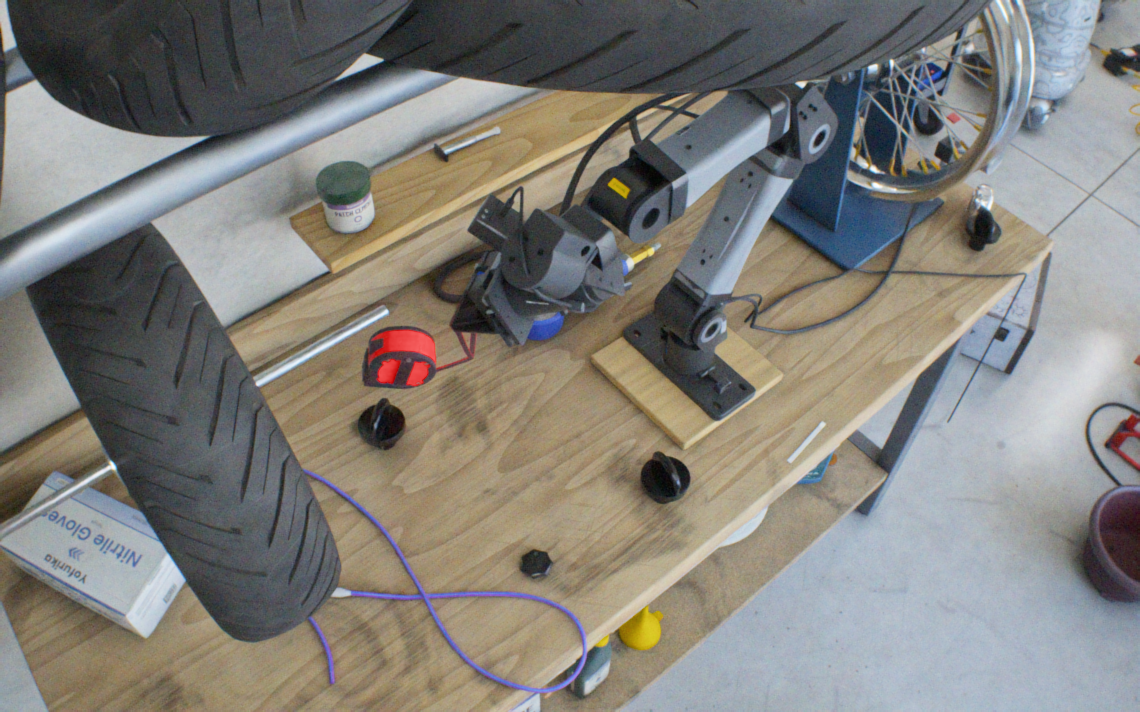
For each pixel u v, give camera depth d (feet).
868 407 3.890
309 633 3.181
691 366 3.824
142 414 1.948
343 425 3.802
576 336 4.145
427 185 3.724
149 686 3.009
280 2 1.131
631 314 4.238
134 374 1.944
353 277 4.067
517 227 2.921
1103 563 5.944
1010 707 5.735
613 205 2.854
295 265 3.895
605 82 1.504
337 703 3.009
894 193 4.289
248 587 2.129
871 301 4.311
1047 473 7.031
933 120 9.903
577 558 3.407
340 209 3.424
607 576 3.358
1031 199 9.381
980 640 6.085
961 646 6.061
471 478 3.639
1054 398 7.552
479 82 3.958
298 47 1.220
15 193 2.791
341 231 3.512
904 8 1.466
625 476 3.653
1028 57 3.609
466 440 3.761
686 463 3.695
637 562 3.397
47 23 1.439
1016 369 7.773
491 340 4.125
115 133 2.932
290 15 1.156
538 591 3.315
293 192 3.643
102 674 3.025
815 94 3.004
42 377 3.305
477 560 3.397
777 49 1.452
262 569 2.124
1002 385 7.651
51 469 3.497
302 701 3.008
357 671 3.091
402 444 3.744
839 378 3.994
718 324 3.614
